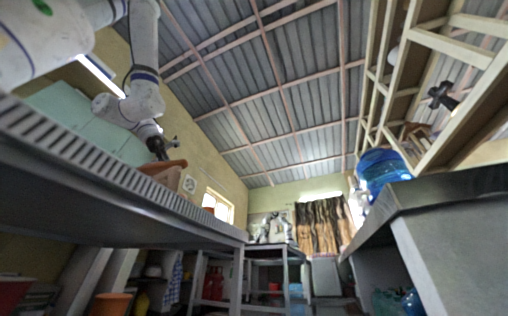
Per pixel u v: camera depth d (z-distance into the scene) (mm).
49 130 175
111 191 258
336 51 2474
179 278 1701
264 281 3697
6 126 143
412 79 1157
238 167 4970
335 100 3145
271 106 3340
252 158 4632
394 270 1623
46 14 220
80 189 217
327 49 2444
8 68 192
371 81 1668
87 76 1377
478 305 339
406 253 523
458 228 439
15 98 149
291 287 3363
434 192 470
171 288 1623
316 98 3142
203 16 2083
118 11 525
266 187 5706
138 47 497
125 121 547
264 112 3461
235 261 618
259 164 4827
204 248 705
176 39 2337
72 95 1333
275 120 3612
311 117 3502
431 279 403
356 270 1770
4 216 507
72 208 389
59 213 437
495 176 422
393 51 1104
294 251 2089
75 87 1460
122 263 1280
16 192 307
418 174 1125
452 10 774
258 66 2715
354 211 3555
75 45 278
